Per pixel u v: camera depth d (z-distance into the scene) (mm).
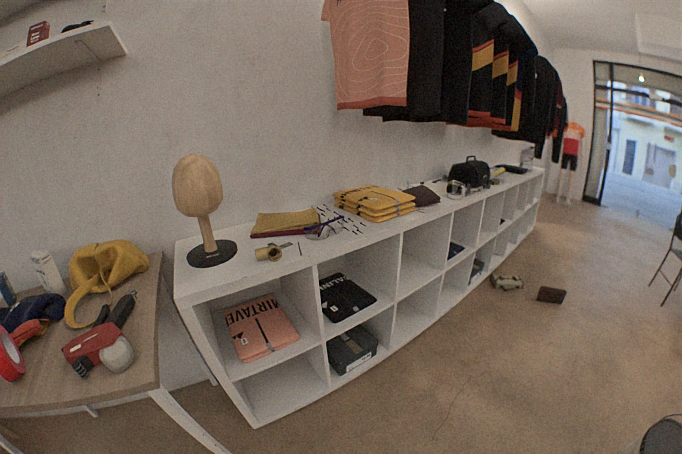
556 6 1804
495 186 1424
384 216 915
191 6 553
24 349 198
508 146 2327
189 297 508
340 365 984
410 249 1397
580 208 3315
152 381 288
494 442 645
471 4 558
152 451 544
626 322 960
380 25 557
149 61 551
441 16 540
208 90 712
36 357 205
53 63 279
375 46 615
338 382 991
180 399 852
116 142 571
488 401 847
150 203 701
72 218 518
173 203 754
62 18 261
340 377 1017
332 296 1035
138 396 769
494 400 843
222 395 929
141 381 280
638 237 2051
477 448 642
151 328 407
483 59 799
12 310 224
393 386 1017
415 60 680
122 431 567
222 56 695
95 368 266
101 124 518
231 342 795
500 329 1270
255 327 818
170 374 871
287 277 972
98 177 558
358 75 705
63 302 367
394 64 584
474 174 1347
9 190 309
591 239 2204
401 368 1116
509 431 670
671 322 705
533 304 1417
